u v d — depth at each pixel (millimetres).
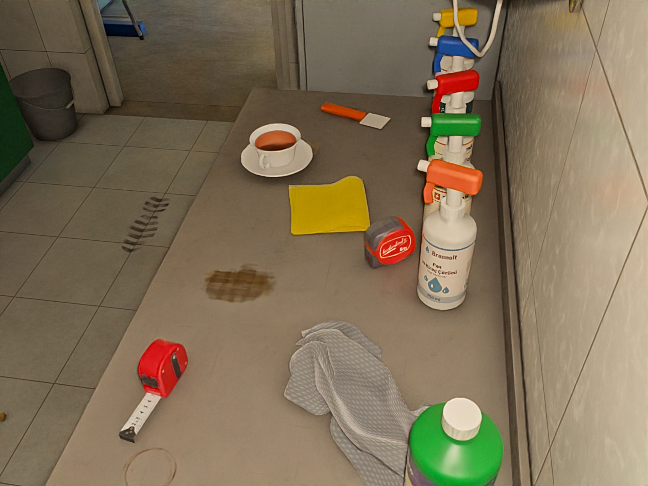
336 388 881
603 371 506
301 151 1324
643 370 421
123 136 3026
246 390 895
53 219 2566
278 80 3082
